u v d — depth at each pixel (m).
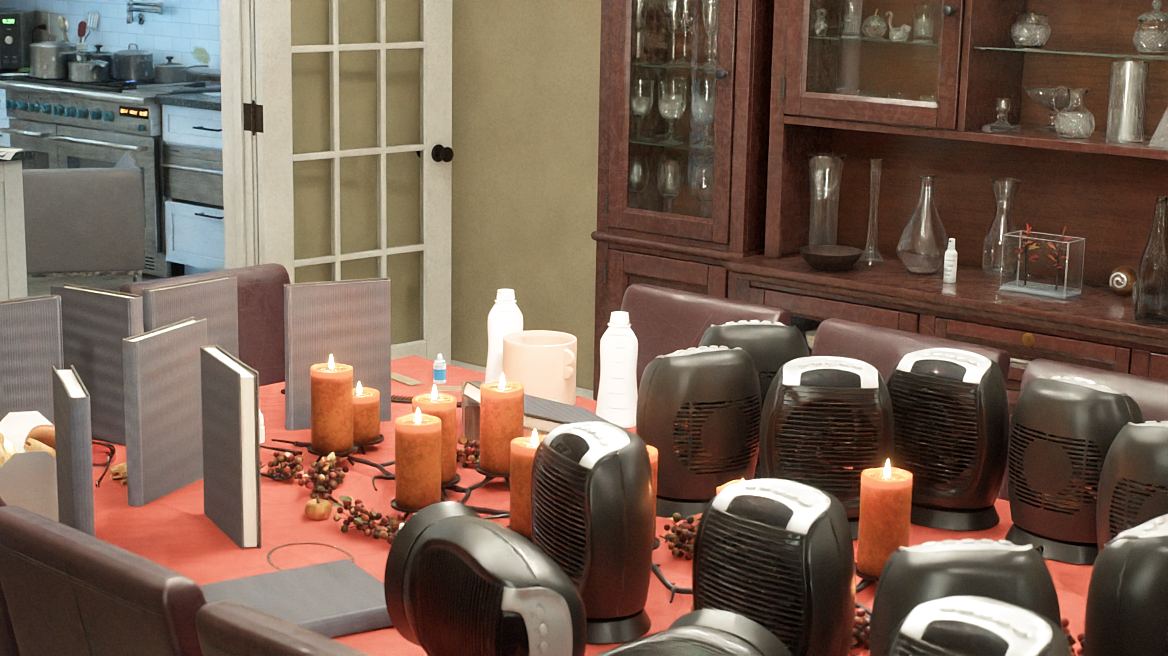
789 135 5.467
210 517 3.124
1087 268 5.183
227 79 6.124
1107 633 2.263
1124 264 5.112
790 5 5.299
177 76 9.610
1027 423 3.008
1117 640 2.254
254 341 4.110
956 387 3.116
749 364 3.177
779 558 2.378
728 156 5.514
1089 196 5.148
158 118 9.092
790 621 2.328
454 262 6.800
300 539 3.036
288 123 6.104
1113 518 2.760
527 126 6.476
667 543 3.051
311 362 3.676
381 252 6.465
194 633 2.198
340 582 2.752
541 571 2.316
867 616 2.634
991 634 1.929
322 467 3.303
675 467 3.153
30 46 9.743
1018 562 2.141
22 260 6.881
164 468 3.242
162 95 9.058
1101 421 2.936
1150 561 2.235
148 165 9.140
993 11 5.040
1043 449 2.983
